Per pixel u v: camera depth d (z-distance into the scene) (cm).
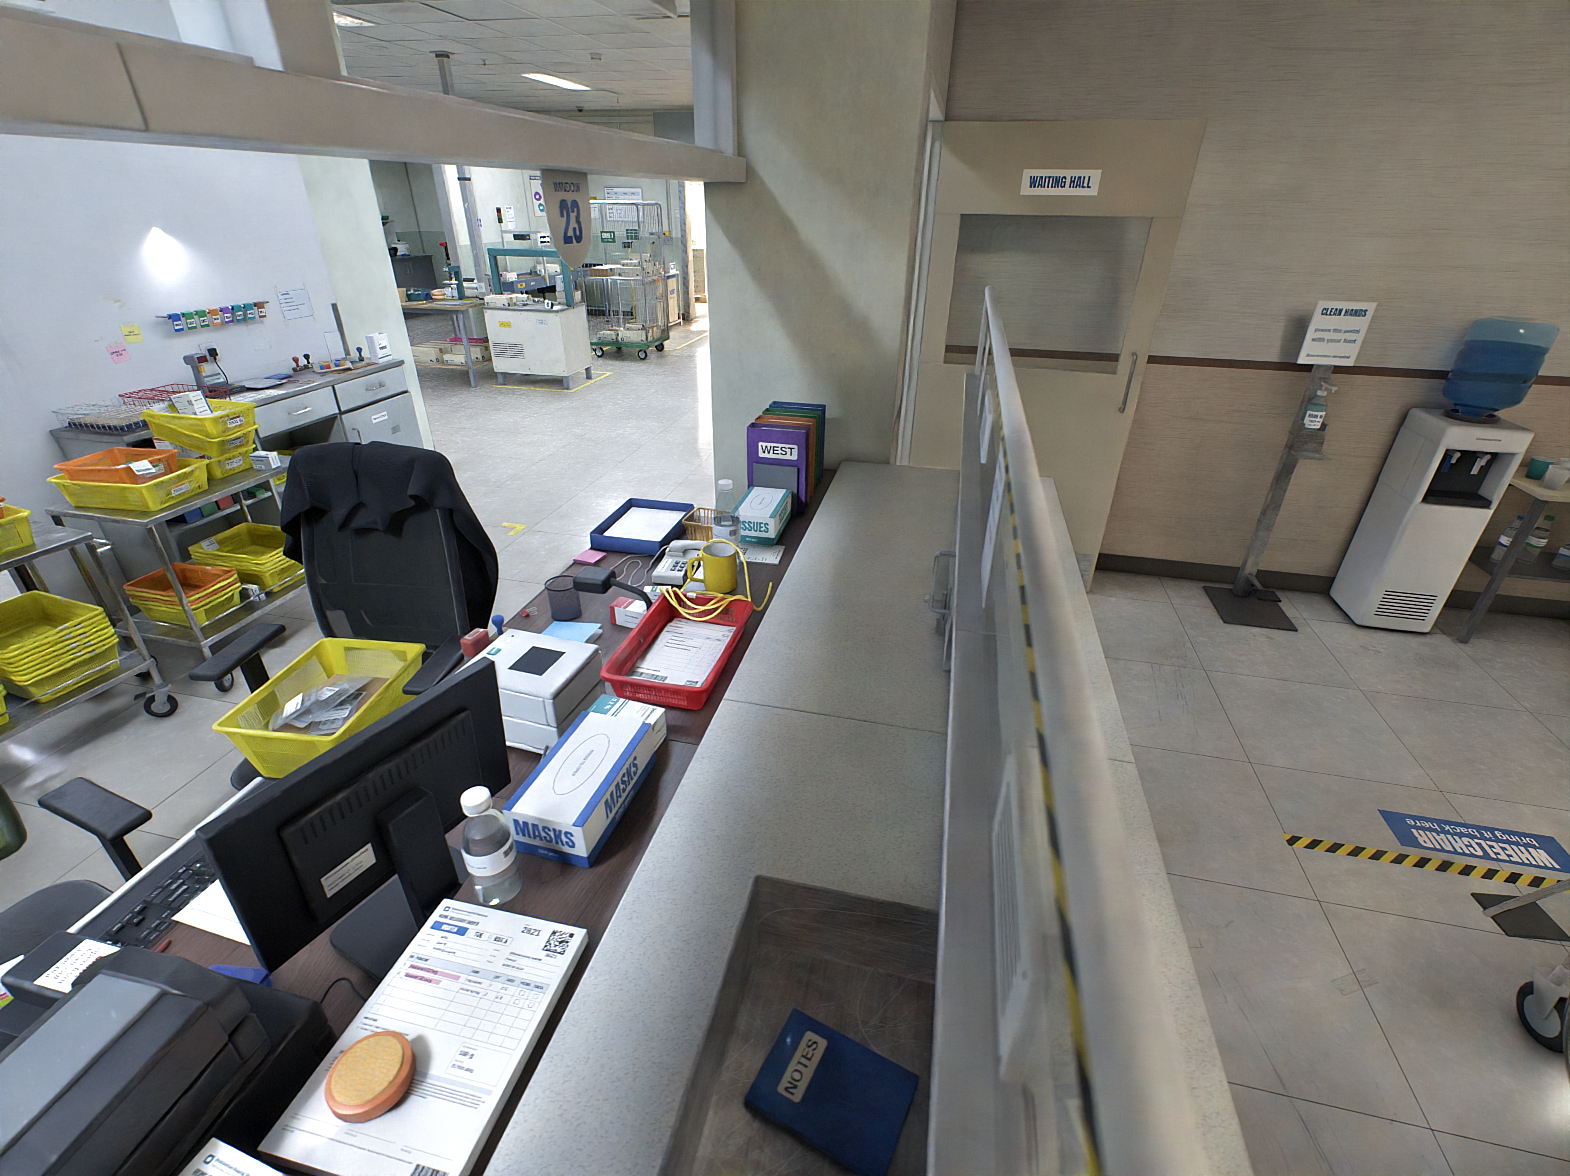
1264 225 305.1
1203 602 362.3
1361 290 308.0
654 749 117.3
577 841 94.6
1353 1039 173.2
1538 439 318.8
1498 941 196.8
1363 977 187.1
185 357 330.9
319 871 93.2
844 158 199.6
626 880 95.3
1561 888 168.8
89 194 298.4
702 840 97.6
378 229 467.6
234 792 240.2
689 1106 59.8
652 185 1092.7
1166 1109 18.7
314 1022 77.4
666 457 554.3
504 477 510.9
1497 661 318.2
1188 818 234.9
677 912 87.7
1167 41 284.5
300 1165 65.9
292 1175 66.3
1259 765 257.4
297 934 95.4
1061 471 344.2
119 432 291.0
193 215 339.3
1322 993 183.2
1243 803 241.0
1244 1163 65.4
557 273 996.8
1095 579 383.0
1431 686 301.1
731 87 193.4
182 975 66.9
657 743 118.0
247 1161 62.0
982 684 76.2
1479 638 335.1
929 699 125.8
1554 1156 152.3
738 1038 73.6
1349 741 269.5
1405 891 210.8
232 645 185.9
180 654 311.3
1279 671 309.5
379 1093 68.5
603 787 99.3
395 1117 68.8
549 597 193.2
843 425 235.5
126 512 255.4
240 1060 69.6
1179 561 380.6
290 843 88.0
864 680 130.5
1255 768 256.0
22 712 236.6
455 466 530.4
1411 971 188.8
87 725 269.4
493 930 86.4
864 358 223.8
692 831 99.0
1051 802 35.1
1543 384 309.0
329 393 379.9
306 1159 65.8
